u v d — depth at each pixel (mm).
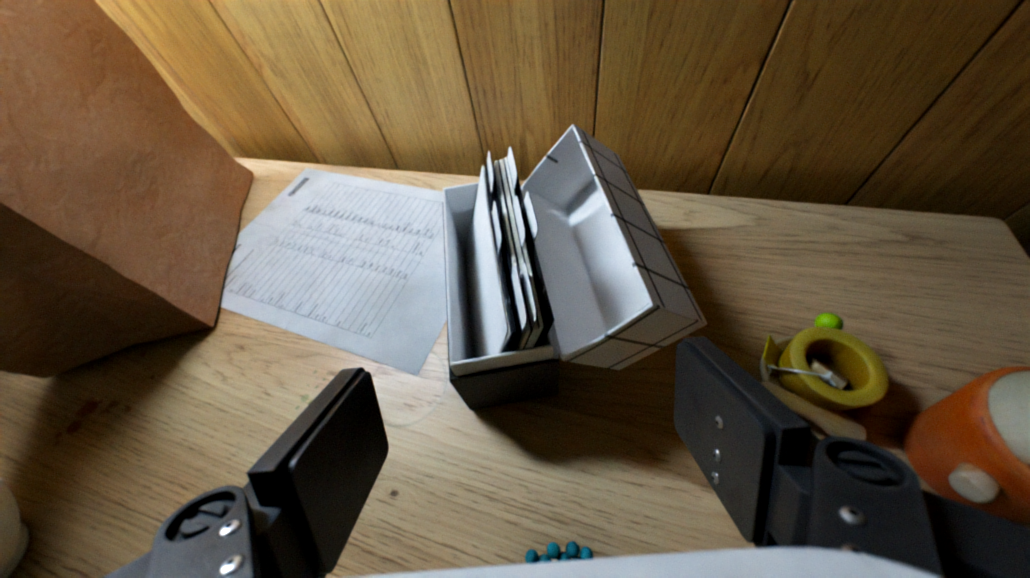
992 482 172
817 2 254
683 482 229
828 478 55
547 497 232
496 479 242
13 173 223
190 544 55
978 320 266
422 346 305
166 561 53
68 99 267
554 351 220
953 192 338
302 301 348
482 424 263
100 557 241
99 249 260
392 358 302
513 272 206
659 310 178
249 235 413
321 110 447
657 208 367
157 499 259
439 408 274
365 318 328
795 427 62
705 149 364
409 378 290
